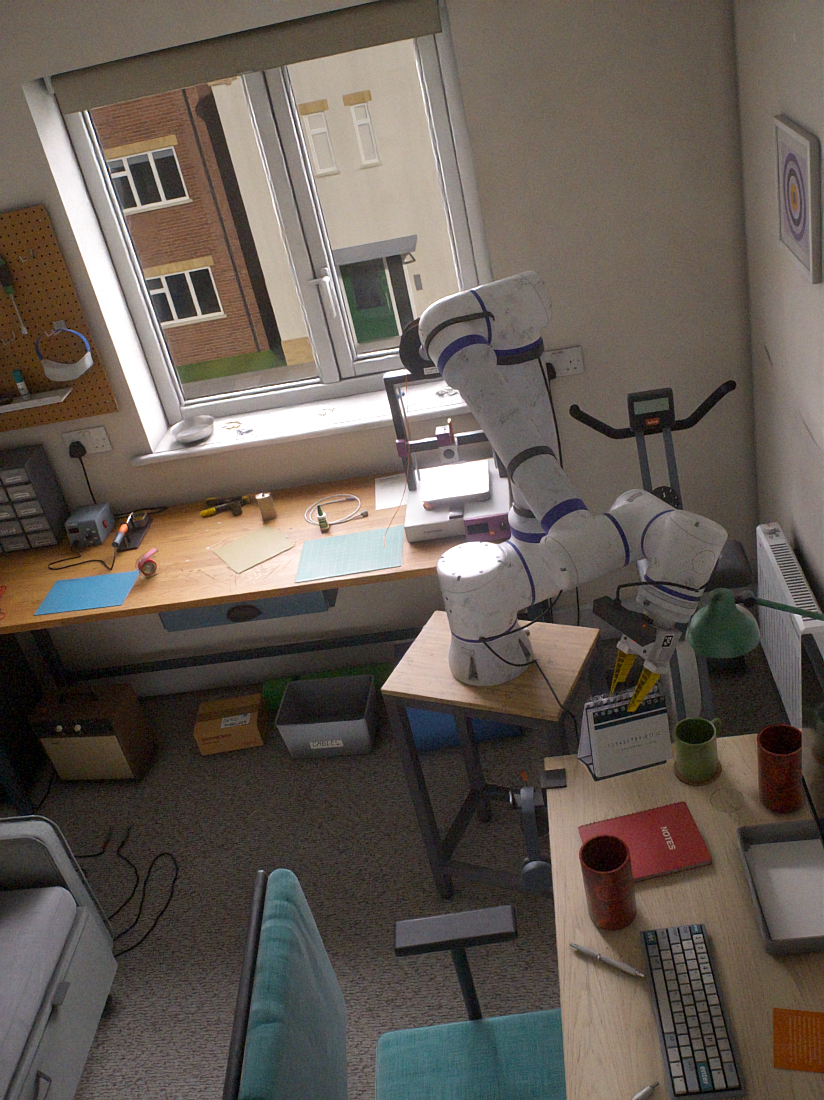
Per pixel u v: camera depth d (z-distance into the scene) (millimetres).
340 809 3176
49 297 3075
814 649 1492
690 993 1605
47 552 3324
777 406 2807
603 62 2679
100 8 2674
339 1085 1657
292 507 3248
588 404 3186
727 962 1659
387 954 2687
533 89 2724
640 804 1984
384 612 3637
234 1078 1381
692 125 2747
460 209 3112
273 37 2818
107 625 3735
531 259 2962
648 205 2864
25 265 3027
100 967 2621
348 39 2810
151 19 2683
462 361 1971
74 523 3279
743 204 2847
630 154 2796
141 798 3399
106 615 2933
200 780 3418
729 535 3399
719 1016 1566
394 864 2945
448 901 2795
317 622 3675
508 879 2649
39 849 2531
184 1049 2560
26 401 3150
